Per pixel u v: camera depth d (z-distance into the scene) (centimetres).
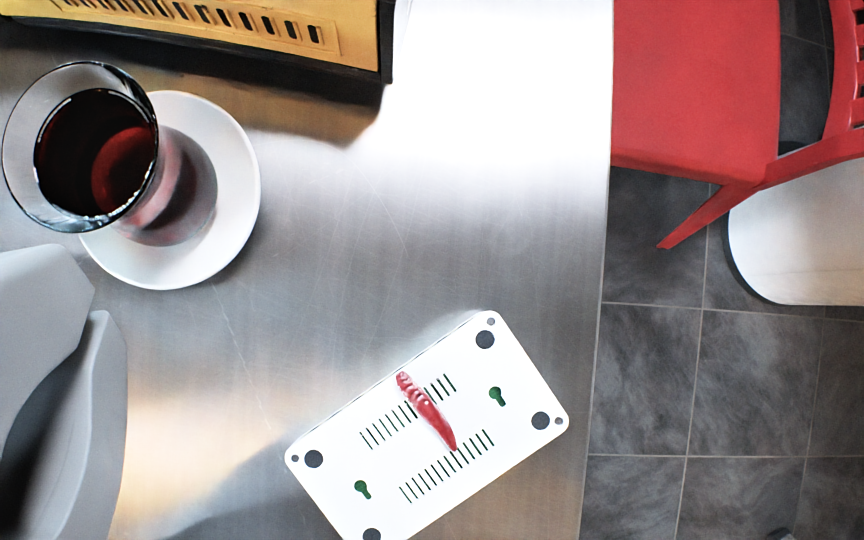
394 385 24.7
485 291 26.7
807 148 54.6
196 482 27.2
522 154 26.1
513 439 25.1
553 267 26.7
